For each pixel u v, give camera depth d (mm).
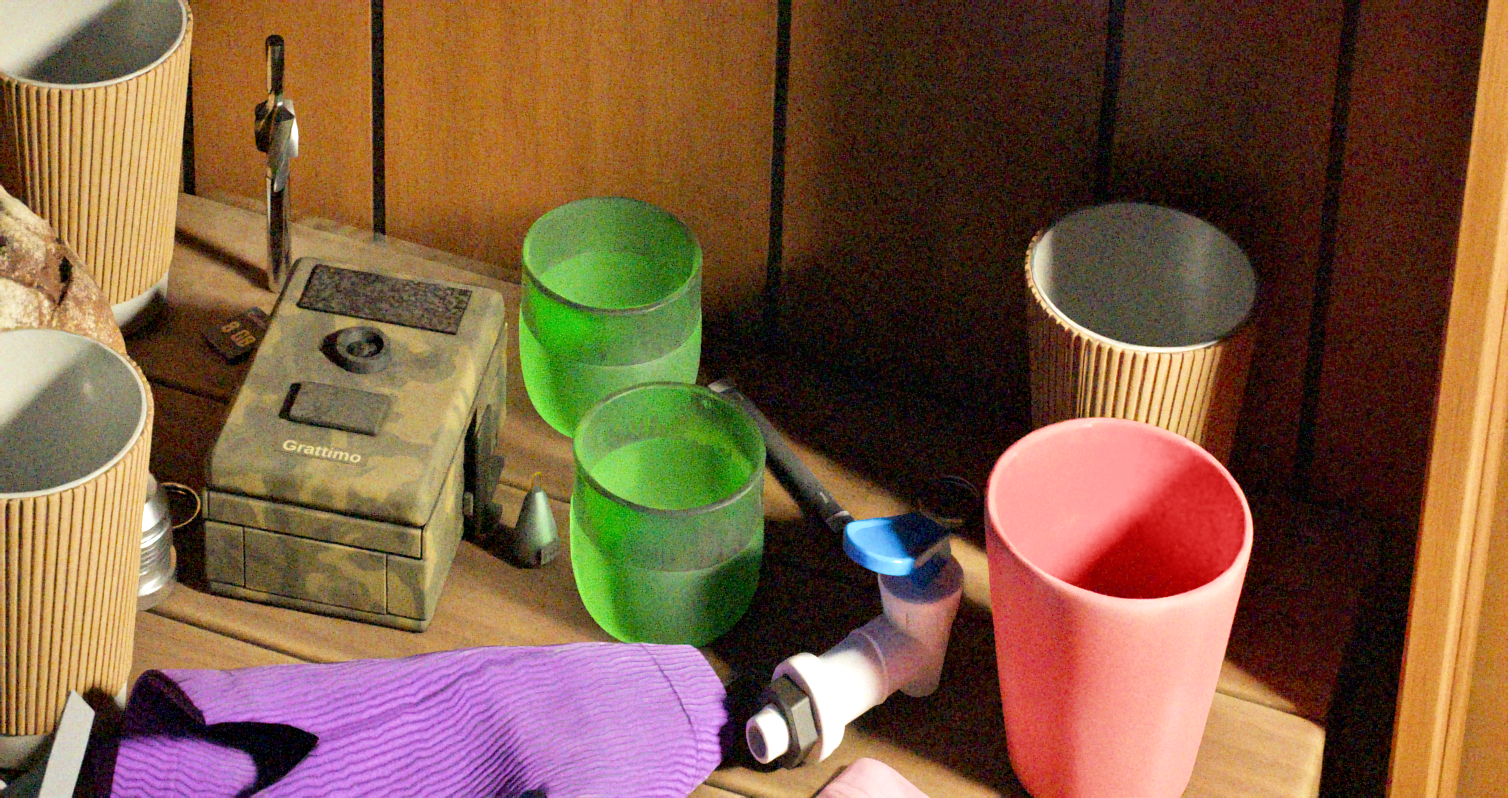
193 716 1473
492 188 1792
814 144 1723
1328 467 1698
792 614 1624
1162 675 1487
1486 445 1551
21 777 1434
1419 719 1549
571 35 1745
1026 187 1695
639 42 1734
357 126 1804
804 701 1529
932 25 1680
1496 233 1455
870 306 1746
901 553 1530
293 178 1829
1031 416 1740
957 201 1710
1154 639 1475
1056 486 1556
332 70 1797
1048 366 1595
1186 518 1551
